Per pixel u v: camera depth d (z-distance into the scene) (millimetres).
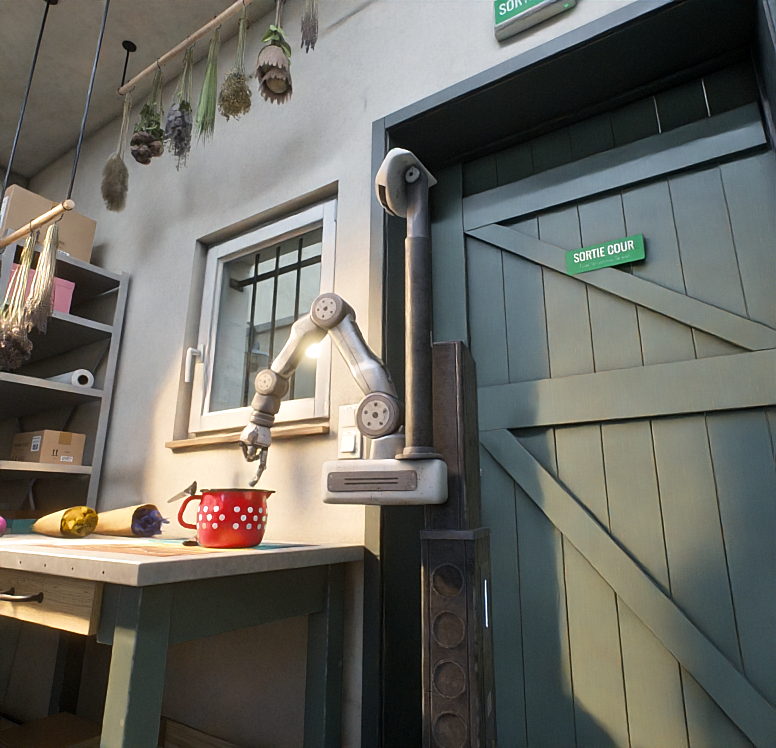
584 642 1304
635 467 1333
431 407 1005
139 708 869
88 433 2284
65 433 2094
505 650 1403
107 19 2298
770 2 1130
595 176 1548
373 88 1786
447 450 1034
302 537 1514
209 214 2154
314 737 1215
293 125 1983
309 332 1276
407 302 1060
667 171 1436
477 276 1715
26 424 2630
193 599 996
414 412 991
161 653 913
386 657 1300
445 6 1689
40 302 1524
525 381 1545
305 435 1585
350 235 1684
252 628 1539
